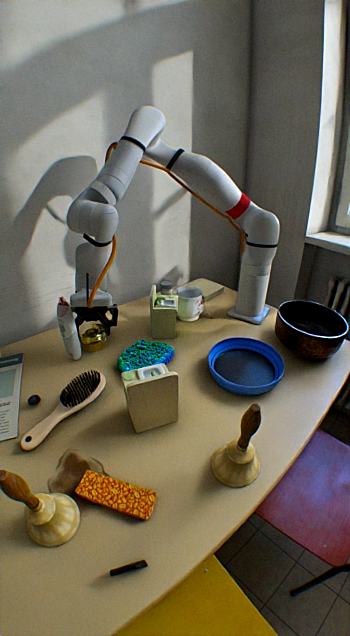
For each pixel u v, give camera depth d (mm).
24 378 503
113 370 550
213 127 835
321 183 898
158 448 378
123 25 460
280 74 738
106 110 570
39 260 633
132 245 828
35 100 442
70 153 567
